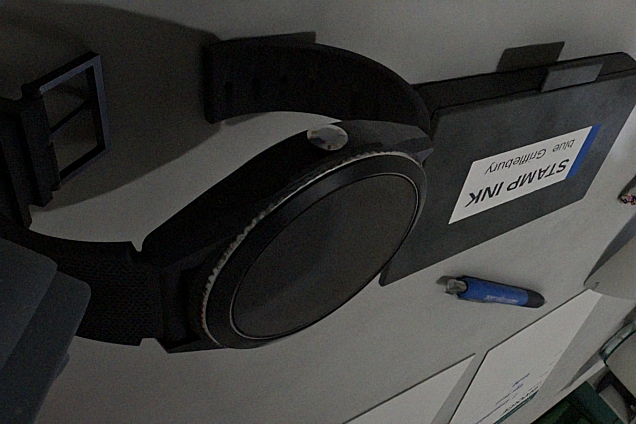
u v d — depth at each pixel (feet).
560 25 0.697
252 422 0.807
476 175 0.682
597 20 0.748
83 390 0.545
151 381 0.604
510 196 0.781
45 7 0.331
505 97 0.630
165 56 0.396
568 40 0.731
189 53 0.406
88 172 0.411
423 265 0.738
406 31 0.533
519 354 1.561
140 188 0.448
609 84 0.770
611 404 12.312
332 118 0.539
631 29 0.826
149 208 0.466
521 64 0.694
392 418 1.188
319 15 0.458
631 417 12.014
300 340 0.754
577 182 0.916
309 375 0.832
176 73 0.409
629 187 1.292
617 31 0.802
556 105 0.707
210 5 0.394
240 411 0.765
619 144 1.082
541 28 0.675
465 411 1.558
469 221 0.747
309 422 0.935
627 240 1.584
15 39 0.331
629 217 1.450
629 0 0.770
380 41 0.519
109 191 0.432
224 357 0.664
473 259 0.964
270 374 0.757
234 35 0.420
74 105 0.376
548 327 1.589
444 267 0.908
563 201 0.927
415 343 1.026
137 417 0.626
